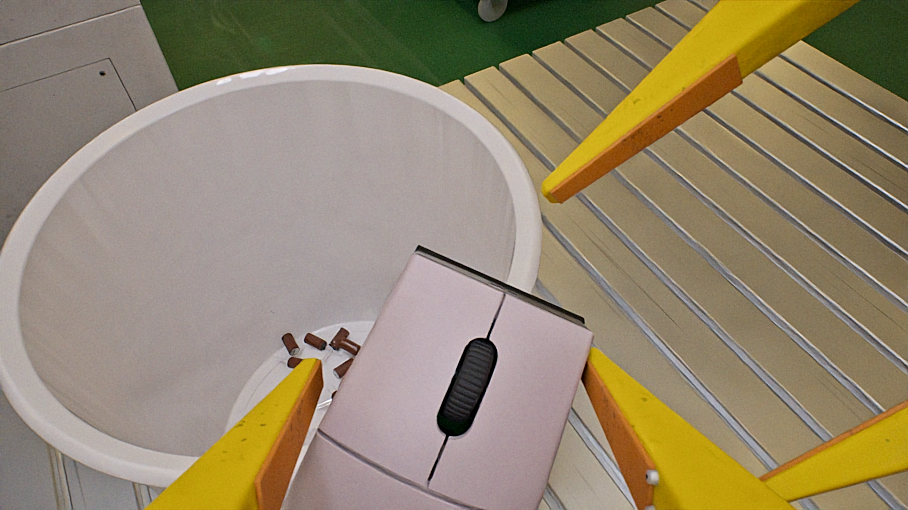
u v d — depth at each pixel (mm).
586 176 194
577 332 171
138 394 410
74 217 367
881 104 788
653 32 903
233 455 130
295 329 585
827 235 658
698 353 575
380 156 457
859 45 2255
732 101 800
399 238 512
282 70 420
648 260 648
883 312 597
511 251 347
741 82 187
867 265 632
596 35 903
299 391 161
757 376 560
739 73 183
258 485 122
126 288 413
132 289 418
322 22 2459
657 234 665
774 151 740
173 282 455
